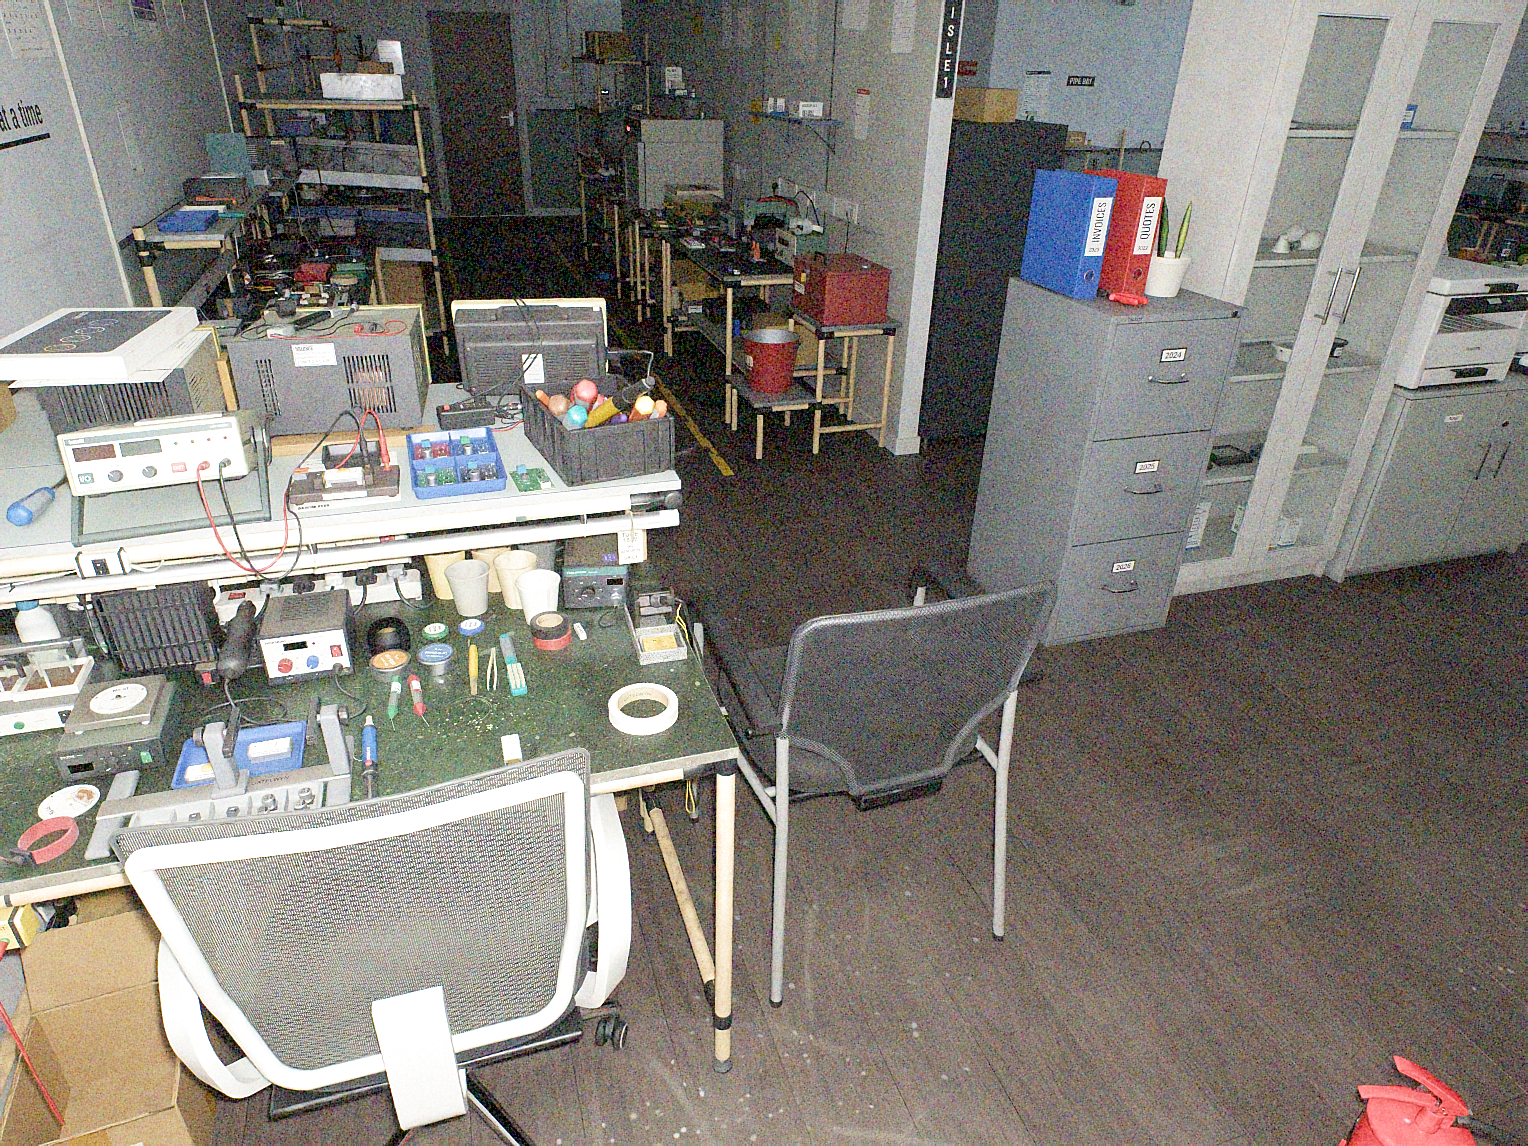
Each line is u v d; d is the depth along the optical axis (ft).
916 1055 5.817
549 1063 5.707
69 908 6.061
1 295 6.599
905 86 13.051
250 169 12.719
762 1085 5.621
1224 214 8.975
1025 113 22.369
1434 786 8.159
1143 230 8.804
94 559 4.203
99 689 4.391
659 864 7.143
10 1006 5.510
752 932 6.608
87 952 5.263
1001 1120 5.470
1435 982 6.380
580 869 3.802
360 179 17.050
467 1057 4.330
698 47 21.982
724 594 10.773
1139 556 9.780
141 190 10.222
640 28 27.076
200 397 5.304
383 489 4.639
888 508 12.975
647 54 25.840
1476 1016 6.154
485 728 4.592
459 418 5.602
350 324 5.442
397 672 4.892
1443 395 10.373
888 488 13.587
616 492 4.896
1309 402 10.066
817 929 6.646
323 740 4.480
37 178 7.481
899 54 13.096
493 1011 4.235
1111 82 23.325
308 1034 3.984
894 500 13.219
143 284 9.862
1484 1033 6.045
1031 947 6.556
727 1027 5.495
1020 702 9.088
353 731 4.545
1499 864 7.361
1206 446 9.383
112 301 8.852
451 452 5.195
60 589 4.314
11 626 5.324
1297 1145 5.381
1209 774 8.225
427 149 33.502
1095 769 8.245
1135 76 23.446
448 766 4.341
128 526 4.329
